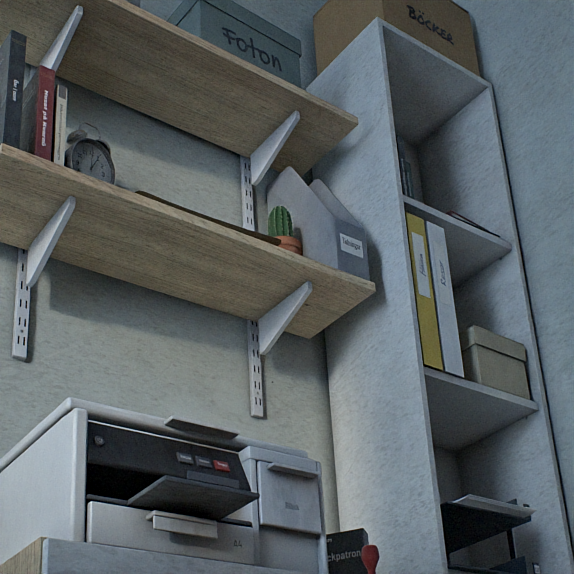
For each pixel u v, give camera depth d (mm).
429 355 2014
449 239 2307
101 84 2036
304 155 2292
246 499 1286
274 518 1411
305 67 2586
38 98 1726
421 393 1949
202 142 2239
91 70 1999
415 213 2204
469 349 2157
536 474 2177
